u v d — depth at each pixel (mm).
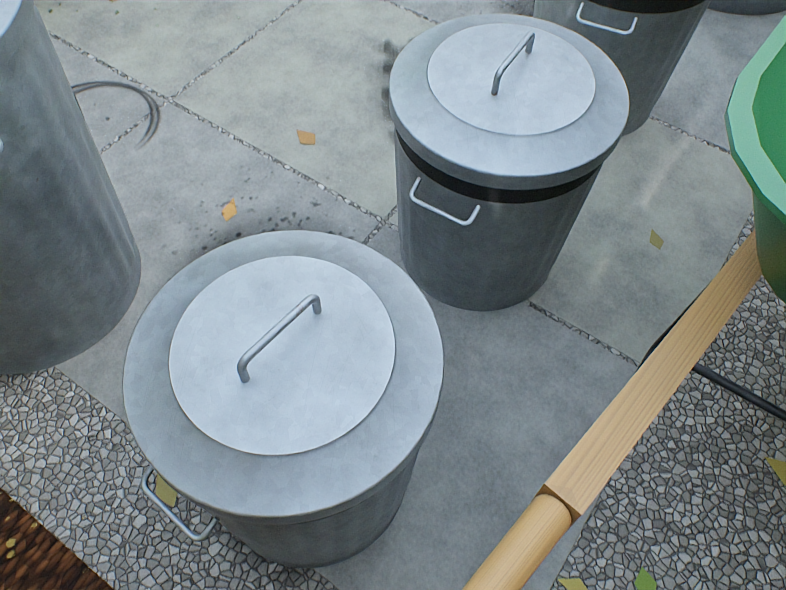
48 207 944
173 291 788
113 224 1132
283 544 819
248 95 1560
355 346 731
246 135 1490
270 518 659
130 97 1549
